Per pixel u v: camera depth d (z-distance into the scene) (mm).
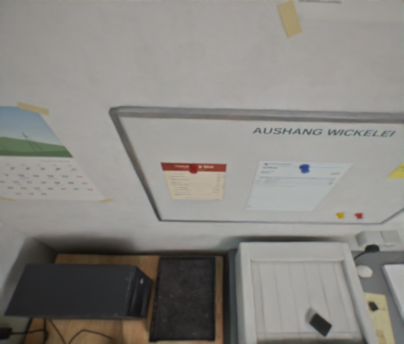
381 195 743
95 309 857
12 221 980
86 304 865
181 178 667
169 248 1288
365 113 476
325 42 364
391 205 802
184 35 357
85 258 1271
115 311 855
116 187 740
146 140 535
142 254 1394
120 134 513
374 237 1021
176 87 434
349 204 797
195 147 554
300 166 608
